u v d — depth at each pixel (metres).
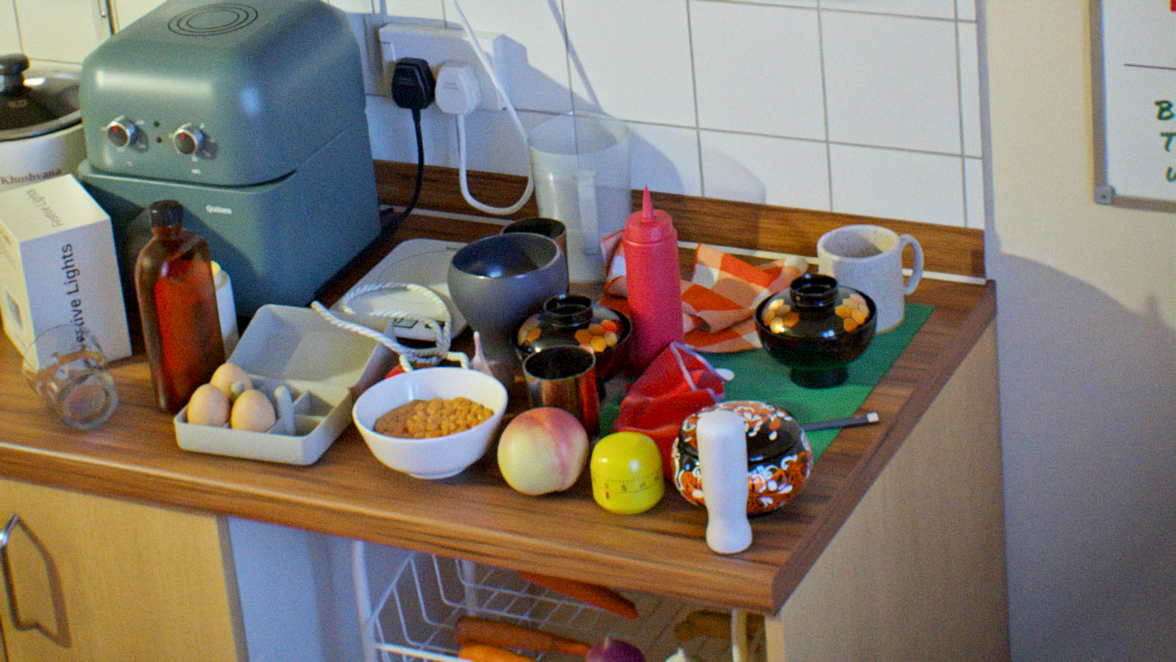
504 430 2.854
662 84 3.158
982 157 3.017
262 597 2.944
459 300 2.950
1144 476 3.067
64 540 2.965
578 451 2.705
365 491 2.766
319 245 3.141
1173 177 2.918
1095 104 2.926
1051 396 3.084
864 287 2.948
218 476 2.820
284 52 3.082
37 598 3.014
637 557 2.614
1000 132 3.001
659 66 3.151
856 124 3.066
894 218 3.086
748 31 3.086
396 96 3.259
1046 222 3.014
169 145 3.071
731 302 3.042
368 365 2.918
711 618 2.958
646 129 3.187
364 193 3.223
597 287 3.135
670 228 2.866
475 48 3.155
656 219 2.869
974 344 3.016
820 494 2.683
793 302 2.857
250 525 2.913
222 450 2.851
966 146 3.017
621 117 3.197
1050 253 3.024
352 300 3.115
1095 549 3.126
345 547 3.087
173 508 2.879
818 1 3.035
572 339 2.843
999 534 3.146
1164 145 2.910
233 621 2.901
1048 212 3.008
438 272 3.160
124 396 2.997
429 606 3.266
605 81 3.189
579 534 2.656
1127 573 3.118
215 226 3.082
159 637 2.952
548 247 3.014
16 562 3.009
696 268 3.114
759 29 3.079
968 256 3.056
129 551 2.928
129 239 3.053
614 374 2.861
